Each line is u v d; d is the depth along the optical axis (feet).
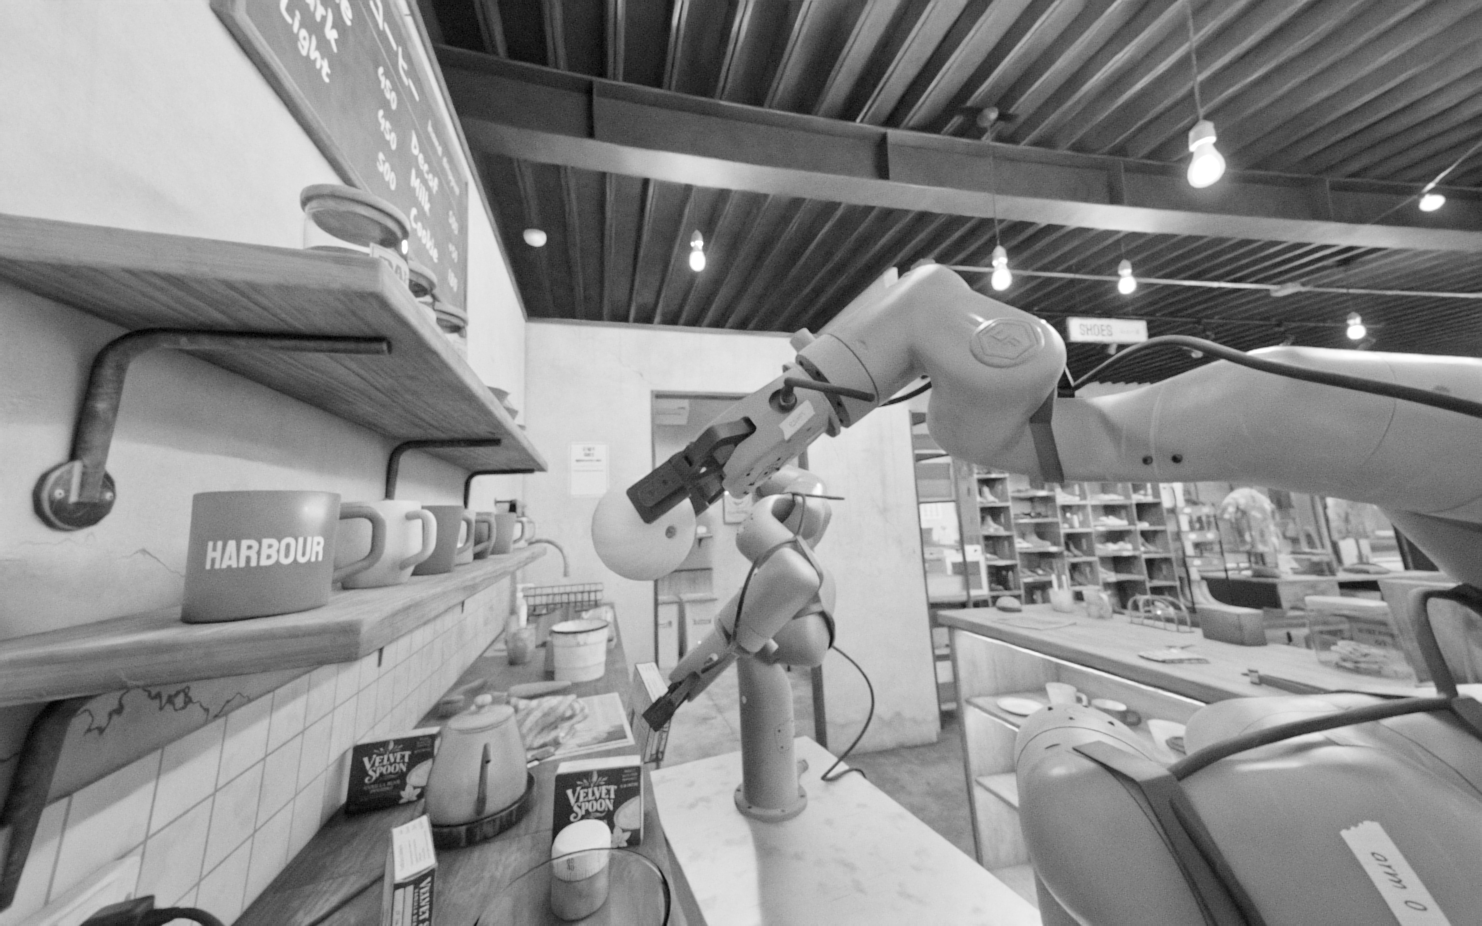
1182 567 21.800
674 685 2.291
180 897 1.678
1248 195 8.872
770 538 2.396
